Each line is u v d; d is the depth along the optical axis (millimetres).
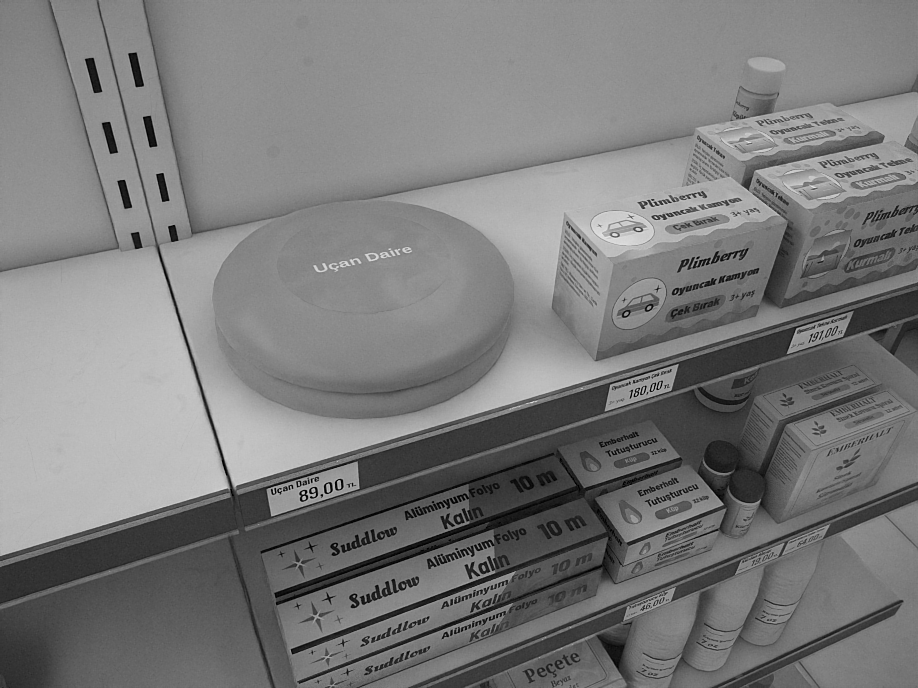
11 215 668
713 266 617
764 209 632
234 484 533
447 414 585
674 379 649
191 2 625
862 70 966
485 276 629
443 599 757
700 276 618
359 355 561
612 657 1199
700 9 820
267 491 535
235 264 632
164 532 521
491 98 784
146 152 671
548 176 836
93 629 829
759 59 791
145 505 518
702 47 850
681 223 613
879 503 988
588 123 850
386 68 722
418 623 765
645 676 1116
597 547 817
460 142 801
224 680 795
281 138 722
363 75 718
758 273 645
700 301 637
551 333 654
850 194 653
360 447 559
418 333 575
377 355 563
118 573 877
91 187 681
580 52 793
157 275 692
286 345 568
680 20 818
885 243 691
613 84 833
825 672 1715
